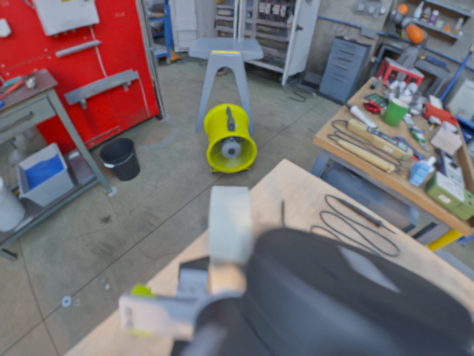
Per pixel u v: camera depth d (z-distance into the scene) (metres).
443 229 0.447
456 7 1.464
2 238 0.843
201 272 0.155
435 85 2.295
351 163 0.541
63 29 0.865
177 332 0.122
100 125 1.536
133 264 1.042
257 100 2.432
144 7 1.205
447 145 0.566
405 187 0.456
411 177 0.465
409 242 0.303
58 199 1.063
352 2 1.927
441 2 1.642
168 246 1.134
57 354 0.680
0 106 0.592
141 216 1.256
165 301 0.122
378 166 0.489
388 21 2.048
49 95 0.746
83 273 0.971
